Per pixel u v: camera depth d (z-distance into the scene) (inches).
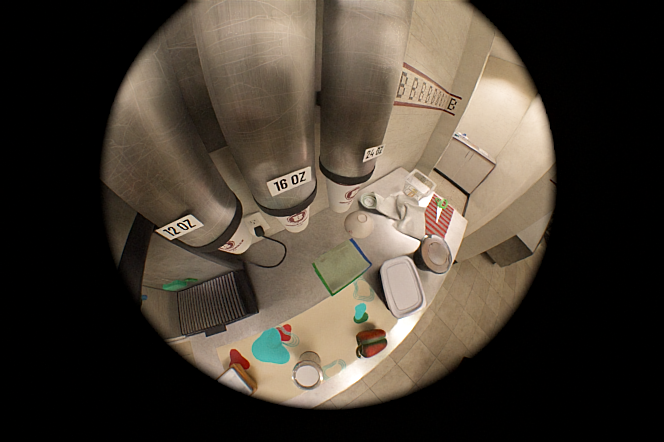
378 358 6.86
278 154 4.30
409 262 13.69
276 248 16.99
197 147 3.57
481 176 58.30
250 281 13.02
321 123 7.45
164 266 5.37
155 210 2.28
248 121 3.18
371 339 7.50
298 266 15.43
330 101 5.81
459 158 70.02
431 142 37.95
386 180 28.91
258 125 3.36
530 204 12.85
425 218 21.20
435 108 25.10
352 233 18.82
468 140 69.69
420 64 12.91
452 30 10.16
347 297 12.66
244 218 12.74
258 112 3.10
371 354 6.22
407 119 20.50
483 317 18.85
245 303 9.72
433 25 8.56
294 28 2.05
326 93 5.74
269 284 13.20
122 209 2.09
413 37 9.21
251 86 2.56
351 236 19.10
